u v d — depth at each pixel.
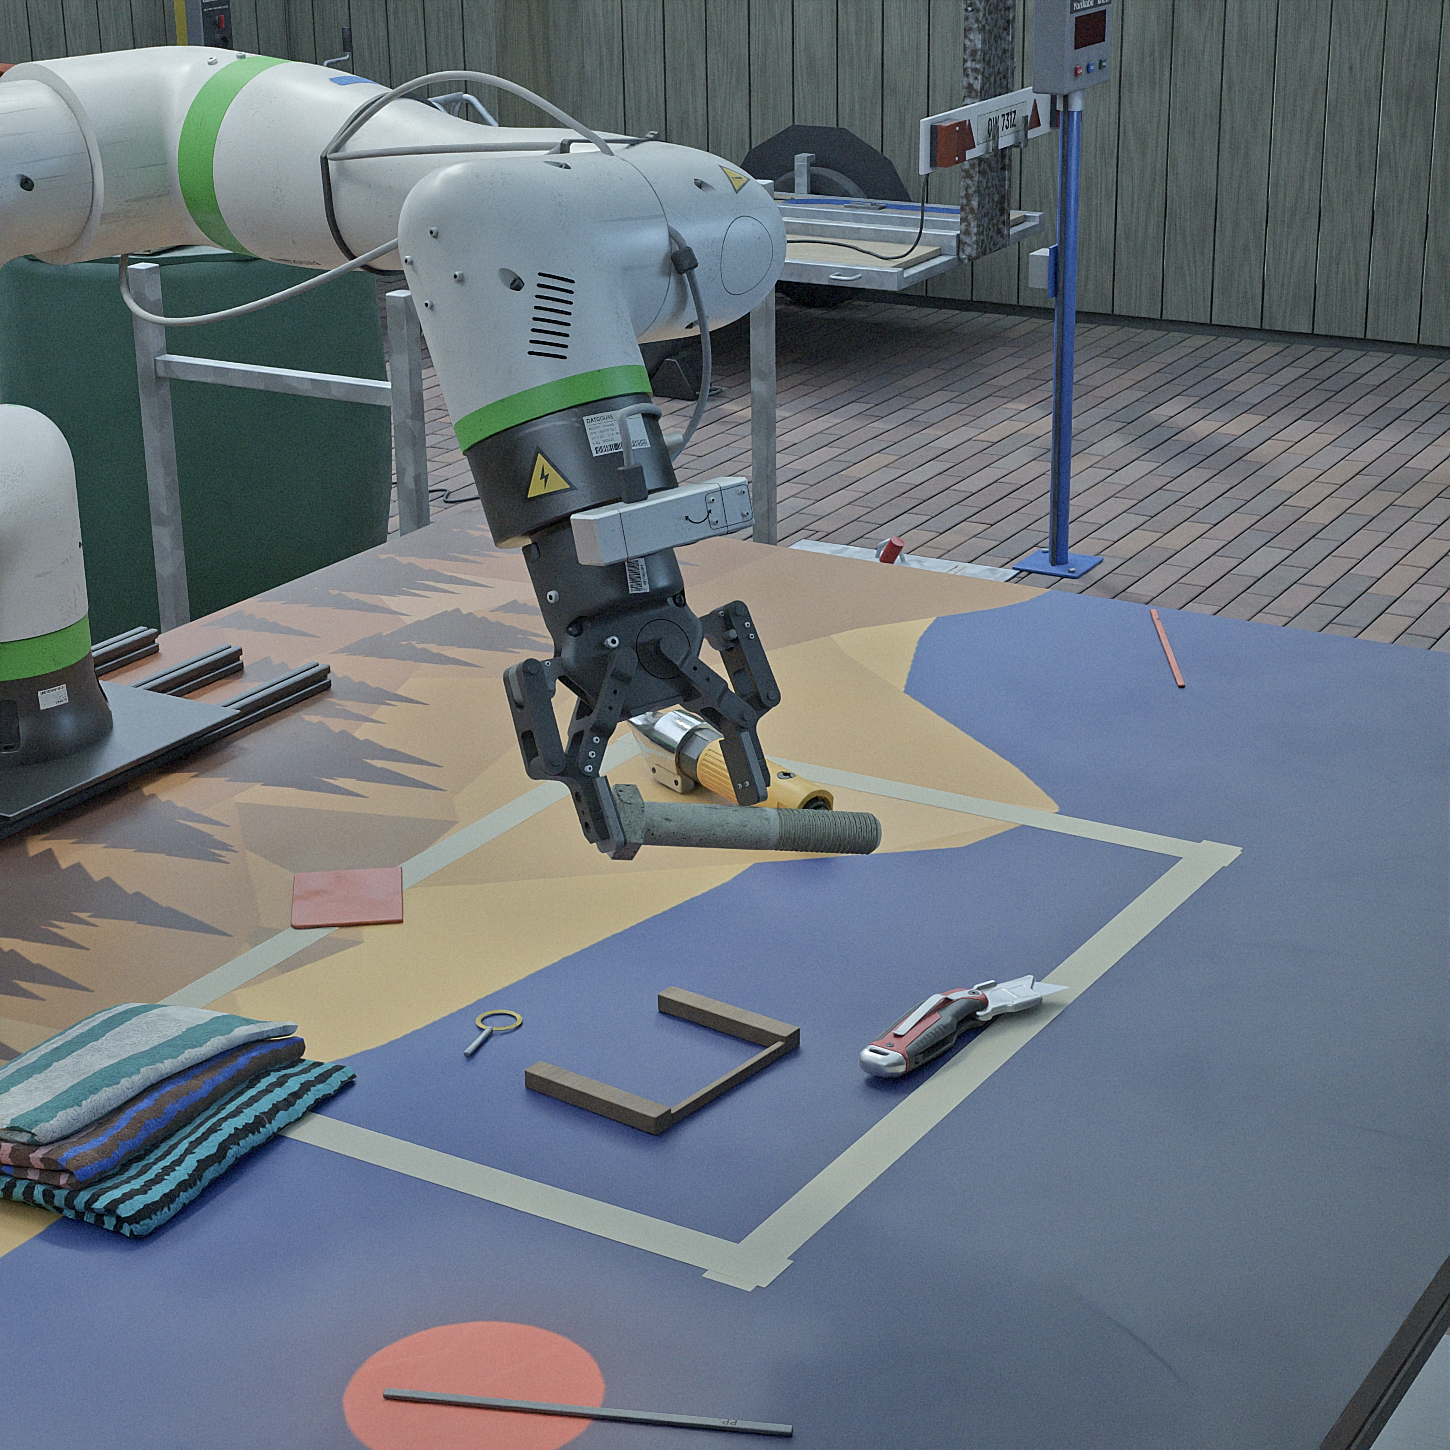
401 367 2.876
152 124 1.689
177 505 3.121
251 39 8.624
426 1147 1.559
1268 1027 1.682
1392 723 2.173
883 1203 1.493
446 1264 1.442
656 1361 1.354
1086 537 5.769
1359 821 1.986
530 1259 1.445
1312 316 7.381
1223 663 2.314
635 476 1.340
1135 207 7.534
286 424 3.658
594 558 1.329
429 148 1.529
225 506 3.655
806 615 2.453
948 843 1.960
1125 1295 1.403
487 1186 1.516
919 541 5.744
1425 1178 1.508
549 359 1.370
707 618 1.439
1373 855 1.928
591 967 1.777
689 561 2.613
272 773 2.110
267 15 8.670
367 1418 1.313
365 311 3.760
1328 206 7.265
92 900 1.891
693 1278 1.425
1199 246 7.478
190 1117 1.554
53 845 1.983
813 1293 1.410
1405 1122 1.568
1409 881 1.884
